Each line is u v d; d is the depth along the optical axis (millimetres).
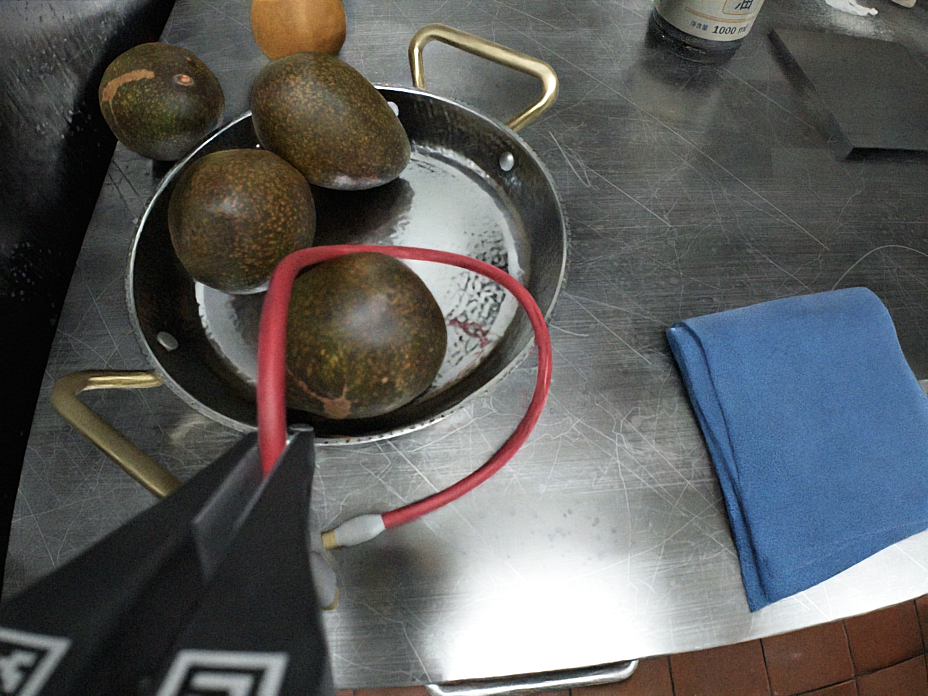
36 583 69
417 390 216
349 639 216
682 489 250
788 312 284
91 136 353
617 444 260
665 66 401
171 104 271
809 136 372
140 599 72
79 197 339
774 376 272
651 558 235
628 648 217
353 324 194
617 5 441
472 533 238
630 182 341
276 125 265
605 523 242
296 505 96
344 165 284
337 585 226
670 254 315
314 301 198
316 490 245
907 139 366
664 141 360
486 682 309
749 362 273
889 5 490
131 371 233
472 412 265
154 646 74
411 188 330
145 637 72
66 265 324
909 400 269
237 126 311
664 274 308
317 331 195
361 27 412
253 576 75
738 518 243
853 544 232
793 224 330
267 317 132
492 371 251
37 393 290
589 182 339
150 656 72
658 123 369
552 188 291
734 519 242
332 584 161
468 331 285
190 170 236
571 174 342
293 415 255
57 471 242
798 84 402
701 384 269
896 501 241
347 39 404
